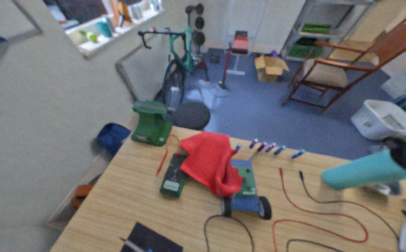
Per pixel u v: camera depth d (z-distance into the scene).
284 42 2.649
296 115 1.708
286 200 0.412
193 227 0.370
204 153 0.481
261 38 2.701
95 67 1.001
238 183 0.365
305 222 0.377
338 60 2.670
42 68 0.716
